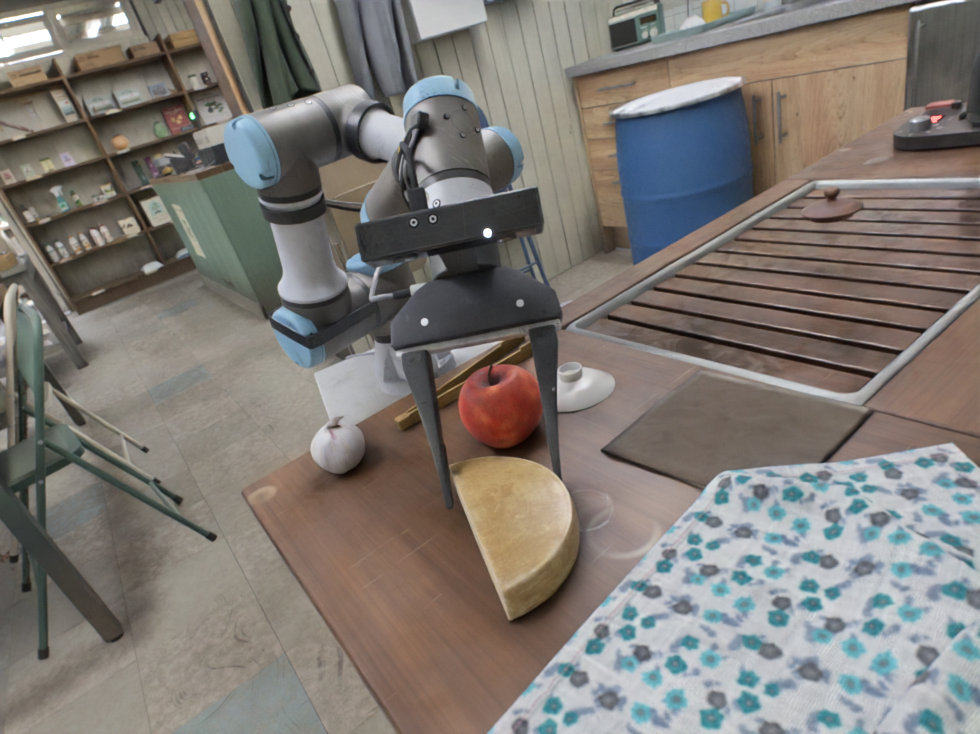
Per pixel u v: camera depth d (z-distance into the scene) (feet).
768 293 2.139
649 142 6.734
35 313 4.934
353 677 4.267
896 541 1.033
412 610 1.277
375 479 1.745
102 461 8.680
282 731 4.047
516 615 1.173
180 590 5.643
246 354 11.067
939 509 1.133
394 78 7.259
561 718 0.985
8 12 17.114
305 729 4.013
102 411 10.523
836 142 6.682
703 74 7.520
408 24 7.483
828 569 1.082
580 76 9.058
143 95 19.063
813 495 1.184
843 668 0.931
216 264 14.331
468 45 8.253
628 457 1.500
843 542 1.106
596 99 9.028
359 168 7.706
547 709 1.005
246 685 4.465
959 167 2.600
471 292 1.517
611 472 1.488
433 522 1.508
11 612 6.074
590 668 1.047
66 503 7.837
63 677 5.065
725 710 0.926
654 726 0.934
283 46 6.494
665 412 1.619
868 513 1.096
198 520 6.611
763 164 7.465
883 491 1.205
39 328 4.849
